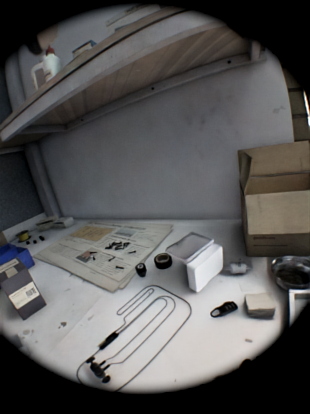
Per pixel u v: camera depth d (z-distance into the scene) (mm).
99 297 420
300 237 362
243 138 546
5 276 364
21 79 963
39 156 1084
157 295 390
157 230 701
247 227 413
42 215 1174
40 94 457
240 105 516
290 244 377
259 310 272
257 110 498
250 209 382
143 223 806
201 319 305
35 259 690
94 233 817
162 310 346
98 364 247
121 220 919
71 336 321
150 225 768
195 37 339
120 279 460
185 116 610
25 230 979
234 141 562
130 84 560
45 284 512
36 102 484
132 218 897
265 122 498
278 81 438
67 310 394
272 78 443
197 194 688
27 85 952
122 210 912
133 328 319
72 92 417
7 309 417
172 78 561
